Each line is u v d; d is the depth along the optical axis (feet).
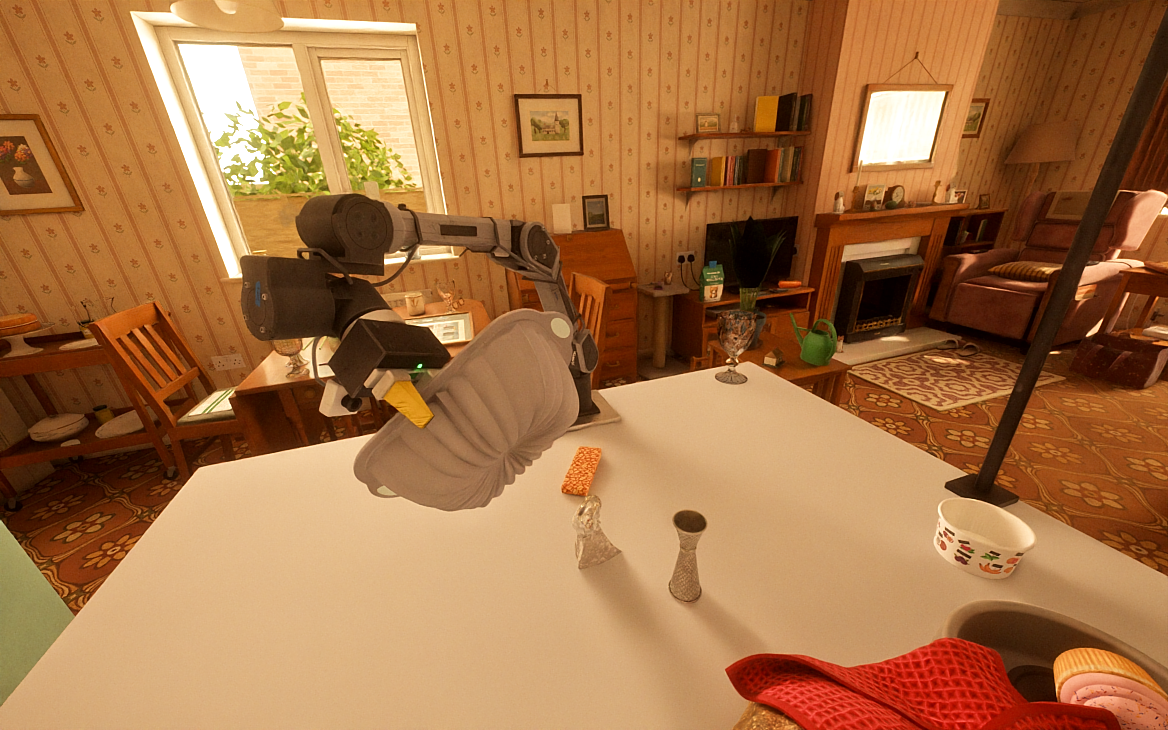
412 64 7.804
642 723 1.266
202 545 2.025
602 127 8.643
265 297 1.167
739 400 3.064
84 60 6.168
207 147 7.367
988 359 9.895
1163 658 1.355
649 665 1.417
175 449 6.048
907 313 11.528
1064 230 10.289
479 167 8.232
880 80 9.068
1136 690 0.986
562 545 1.910
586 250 8.404
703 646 1.465
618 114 8.645
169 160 6.842
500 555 1.876
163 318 6.360
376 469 1.370
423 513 2.149
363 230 1.328
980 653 1.162
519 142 8.225
